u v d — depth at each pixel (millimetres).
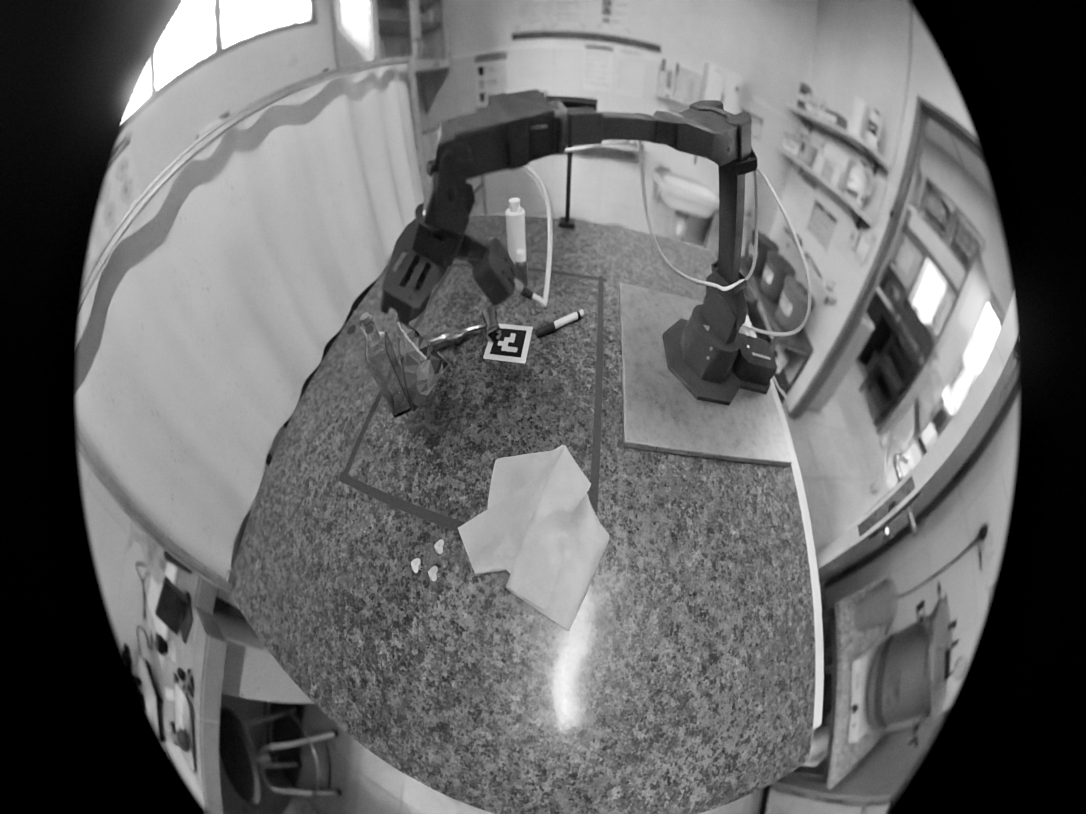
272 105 242
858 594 468
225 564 251
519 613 332
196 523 194
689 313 661
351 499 403
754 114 1242
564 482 413
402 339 366
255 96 383
